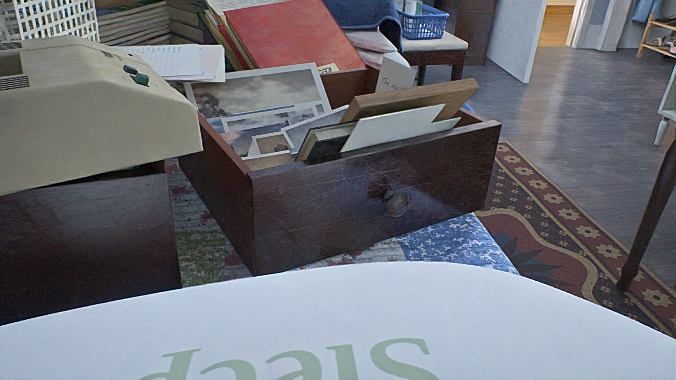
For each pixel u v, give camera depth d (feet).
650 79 11.705
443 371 0.767
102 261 1.715
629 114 9.640
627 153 8.093
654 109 9.946
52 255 1.644
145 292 1.832
